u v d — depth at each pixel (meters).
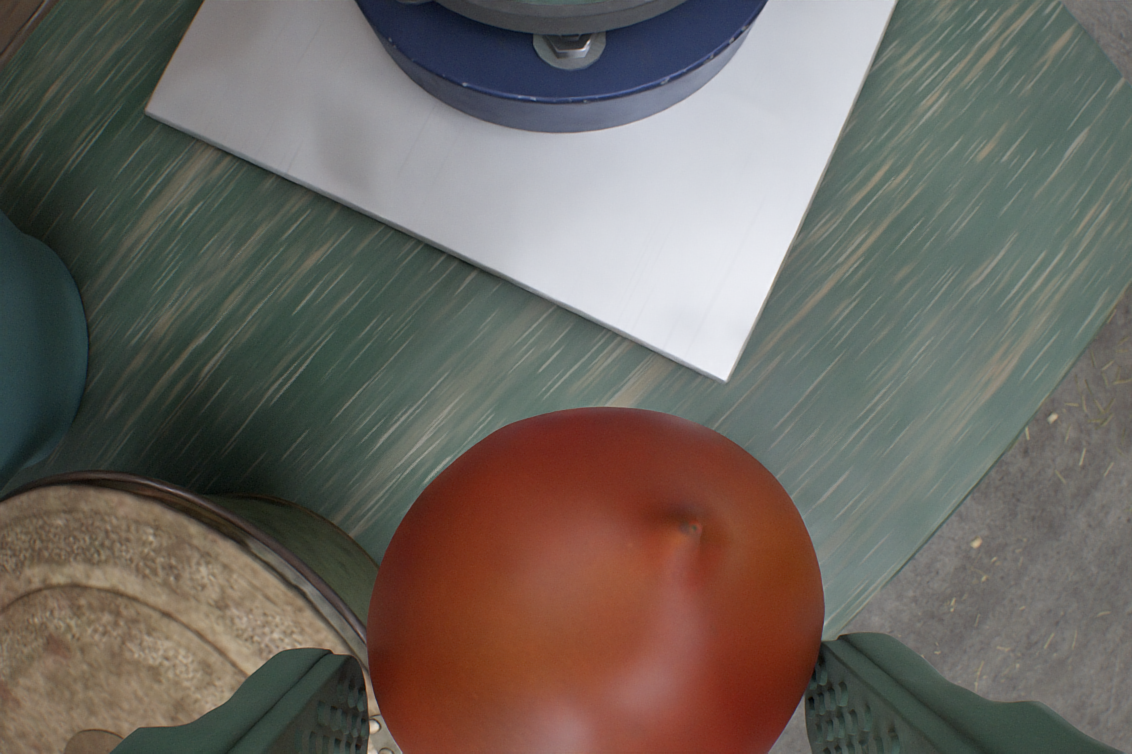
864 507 0.351
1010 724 0.061
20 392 0.259
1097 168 0.347
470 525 0.082
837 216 0.346
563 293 0.331
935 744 0.062
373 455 0.347
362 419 0.346
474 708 0.077
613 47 0.283
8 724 0.204
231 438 0.345
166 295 0.343
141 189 0.341
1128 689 0.925
